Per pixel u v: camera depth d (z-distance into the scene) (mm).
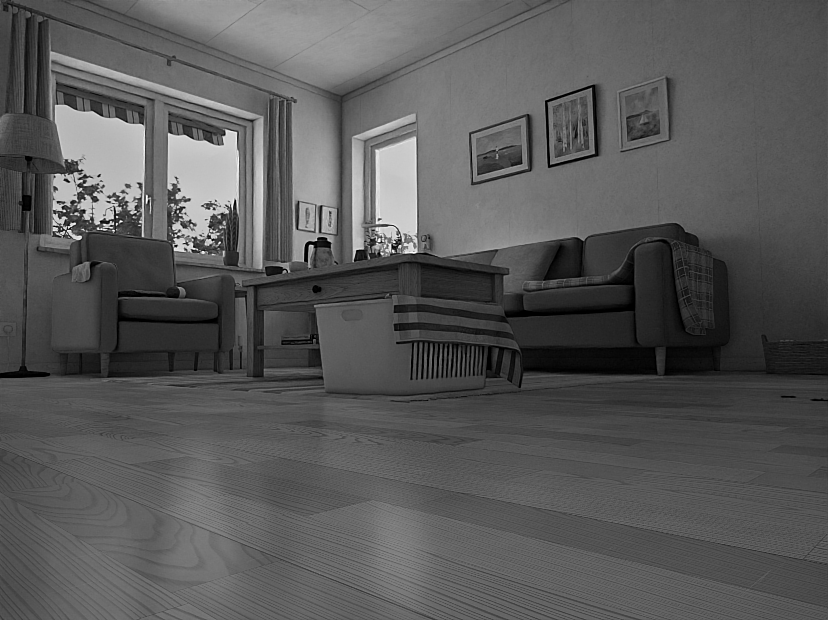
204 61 4759
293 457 708
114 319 3190
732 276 3346
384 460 683
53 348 3634
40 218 3827
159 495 525
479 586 315
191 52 4685
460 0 4188
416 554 365
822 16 3097
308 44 4765
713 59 3454
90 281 3224
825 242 3054
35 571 343
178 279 4525
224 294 3650
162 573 338
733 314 3336
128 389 2119
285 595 306
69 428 1010
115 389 2127
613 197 3840
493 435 875
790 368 2809
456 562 351
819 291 3065
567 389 1878
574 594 303
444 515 451
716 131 3430
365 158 5713
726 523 423
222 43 4736
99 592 312
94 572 341
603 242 3569
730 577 324
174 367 4460
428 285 2337
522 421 1044
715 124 3435
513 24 4400
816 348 2721
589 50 3990
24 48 3767
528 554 363
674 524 422
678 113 3579
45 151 3451
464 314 1748
